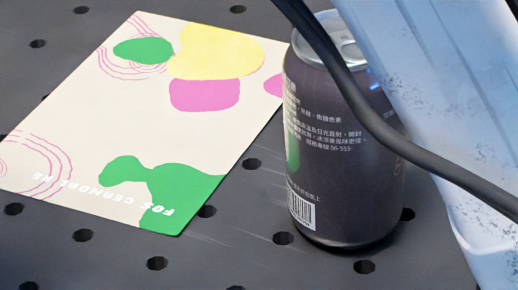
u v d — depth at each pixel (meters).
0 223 0.731
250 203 0.734
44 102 0.820
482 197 0.409
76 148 0.781
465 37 0.390
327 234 0.685
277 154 0.768
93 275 0.694
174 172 0.758
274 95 0.813
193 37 0.870
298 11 0.405
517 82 0.397
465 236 0.440
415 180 0.744
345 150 0.644
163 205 0.735
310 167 0.659
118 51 0.861
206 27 0.879
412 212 0.725
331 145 0.643
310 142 0.648
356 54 0.628
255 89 0.820
